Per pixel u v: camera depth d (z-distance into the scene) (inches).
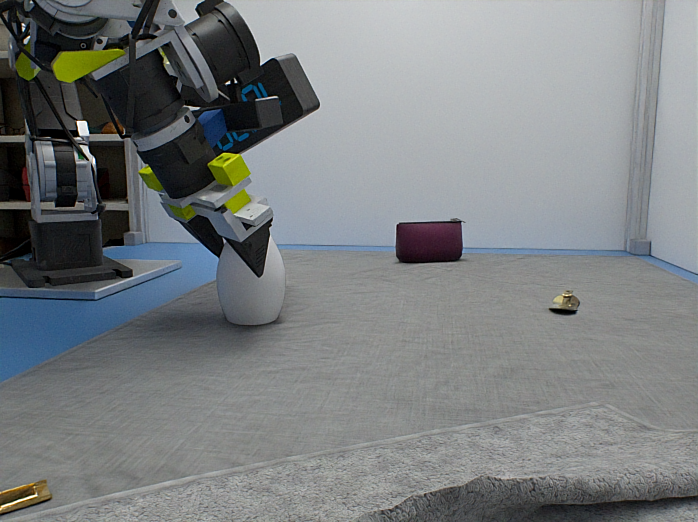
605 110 42.26
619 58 41.56
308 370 17.69
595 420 13.77
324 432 13.51
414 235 37.44
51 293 27.73
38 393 15.94
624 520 9.85
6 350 19.88
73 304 26.69
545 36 42.12
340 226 46.85
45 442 13.06
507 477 9.43
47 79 32.87
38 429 13.72
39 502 10.64
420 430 13.59
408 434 13.39
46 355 19.33
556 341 20.58
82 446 12.86
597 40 41.61
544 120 43.05
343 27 44.33
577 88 42.33
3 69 72.50
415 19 43.39
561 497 9.56
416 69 43.95
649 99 40.82
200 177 20.04
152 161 19.47
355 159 45.79
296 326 22.67
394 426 13.81
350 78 44.85
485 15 42.55
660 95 39.96
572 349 19.66
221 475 11.35
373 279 32.32
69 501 10.73
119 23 19.83
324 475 11.33
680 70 36.70
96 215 31.69
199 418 14.29
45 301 27.32
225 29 18.95
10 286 28.43
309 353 19.33
